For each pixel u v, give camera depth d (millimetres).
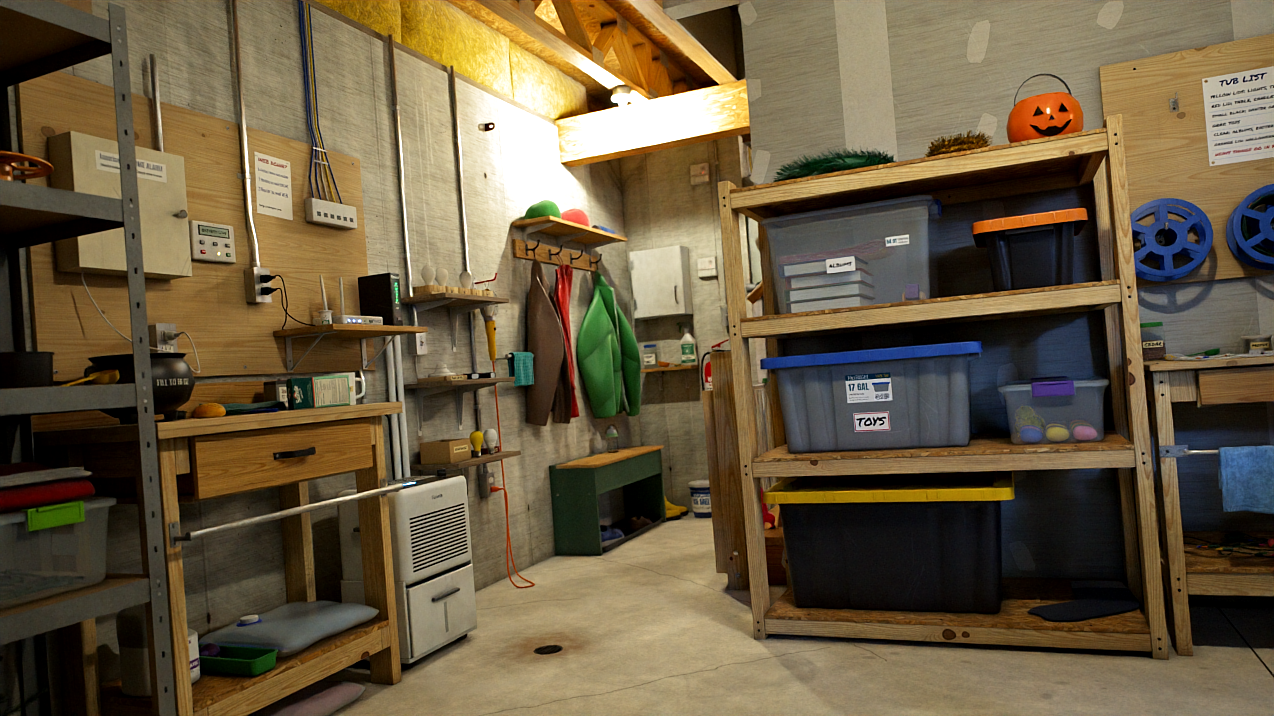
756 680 2413
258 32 2854
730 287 2788
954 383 2618
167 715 1858
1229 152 2698
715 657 2634
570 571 3988
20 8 1691
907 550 2660
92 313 2242
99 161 2198
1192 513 2774
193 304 2523
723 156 5273
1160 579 2326
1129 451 2353
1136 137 2798
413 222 3535
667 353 5444
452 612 2913
